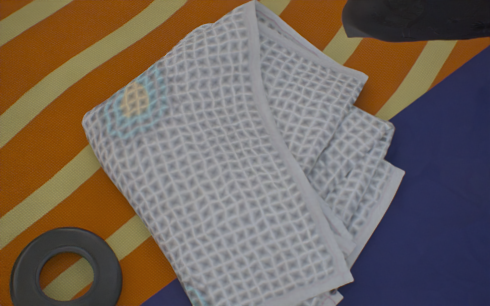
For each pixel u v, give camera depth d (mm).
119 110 742
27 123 779
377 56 800
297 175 723
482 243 742
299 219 714
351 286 730
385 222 748
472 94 787
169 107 739
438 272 734
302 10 816
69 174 763
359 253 736
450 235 744
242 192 715
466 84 790
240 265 711
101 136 743
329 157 748
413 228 746
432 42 805
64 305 711
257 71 759
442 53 801
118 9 817
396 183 751
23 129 777
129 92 746
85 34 808
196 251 713
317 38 806
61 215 751
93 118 749
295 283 708
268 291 709
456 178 761
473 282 731
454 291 728
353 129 756
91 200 756
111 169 738
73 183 761
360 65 797
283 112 754
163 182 722
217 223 712
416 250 740
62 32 809
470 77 792
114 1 819
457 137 773
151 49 803
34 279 718
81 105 785
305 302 709
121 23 812
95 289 716
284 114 754
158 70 749
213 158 725
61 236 731
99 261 724
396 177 752
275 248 709
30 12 815
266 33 781
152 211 725
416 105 783
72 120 780
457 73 794
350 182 745
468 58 800
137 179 728
